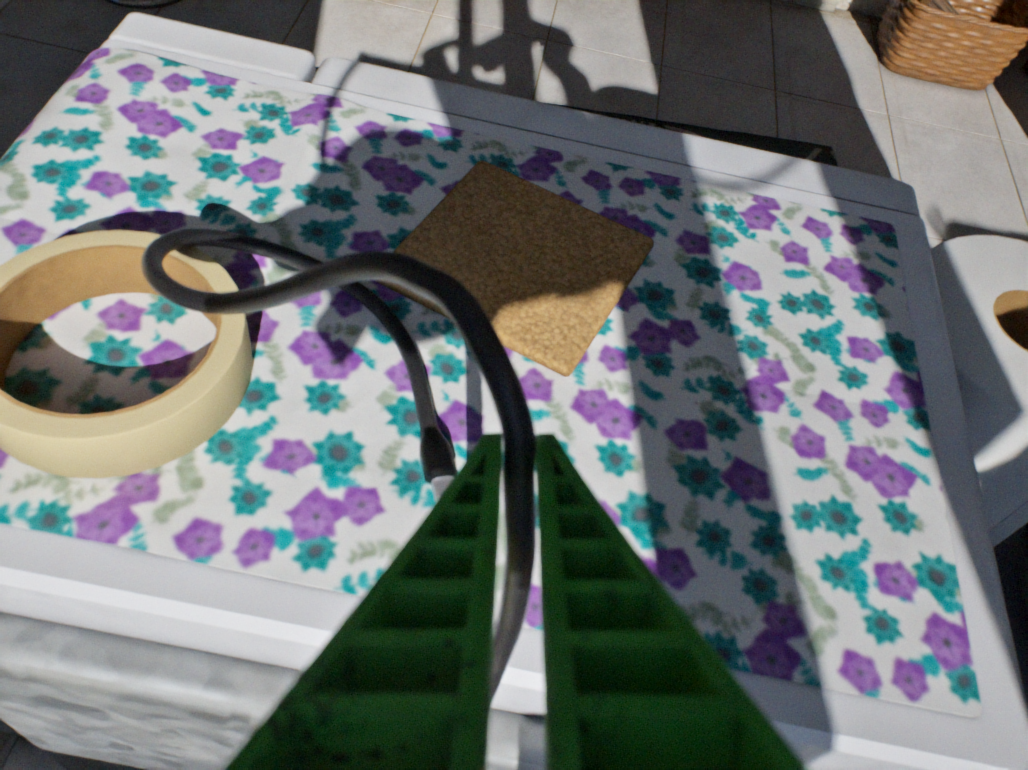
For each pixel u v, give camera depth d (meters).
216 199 0.380
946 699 0.291
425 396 0.322
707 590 0.302
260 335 0.339
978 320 0.464
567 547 0.128
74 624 0.295
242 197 0.382
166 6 2.199
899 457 0.350
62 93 0.407
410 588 0.116
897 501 0.337
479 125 0.442
